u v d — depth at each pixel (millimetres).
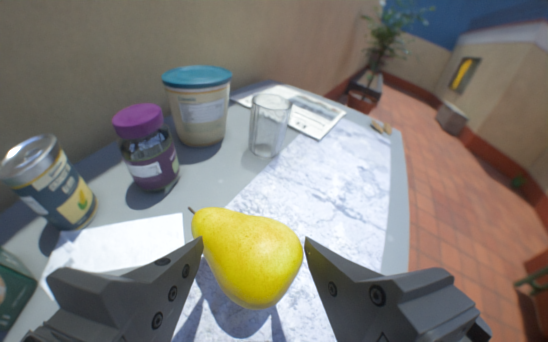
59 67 181
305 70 1099
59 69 183
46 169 116
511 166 2214
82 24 178
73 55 192
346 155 363
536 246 1000
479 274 849
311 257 101
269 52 676
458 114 2921
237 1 412
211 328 131
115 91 290
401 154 410
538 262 690
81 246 155
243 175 283
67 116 227
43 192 116
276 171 299
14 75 126
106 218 190
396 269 190
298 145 364
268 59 696
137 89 330
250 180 277
